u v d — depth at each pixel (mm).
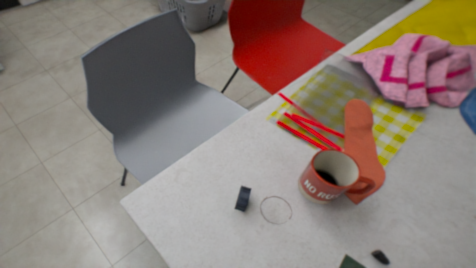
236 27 1167
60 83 1799
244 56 1221
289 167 614
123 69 868
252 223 546
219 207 565
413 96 679
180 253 517
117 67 848
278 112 703
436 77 696
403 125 672
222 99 1075
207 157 633
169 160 943
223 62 1885
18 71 1873
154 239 532
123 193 1354
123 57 847
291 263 503
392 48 802
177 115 1057
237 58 1203
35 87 1783
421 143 644
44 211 1311
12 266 1181
